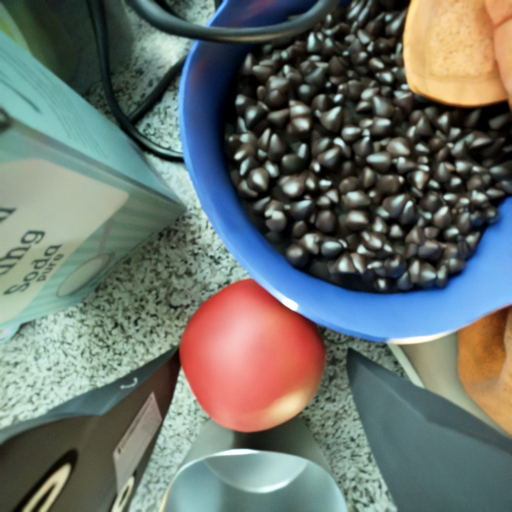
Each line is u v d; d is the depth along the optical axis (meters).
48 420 0.050
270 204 0.102
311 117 0.100
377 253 0.101
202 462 0.151
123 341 0.155
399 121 0.101
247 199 0.109
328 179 0.103
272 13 0.101
